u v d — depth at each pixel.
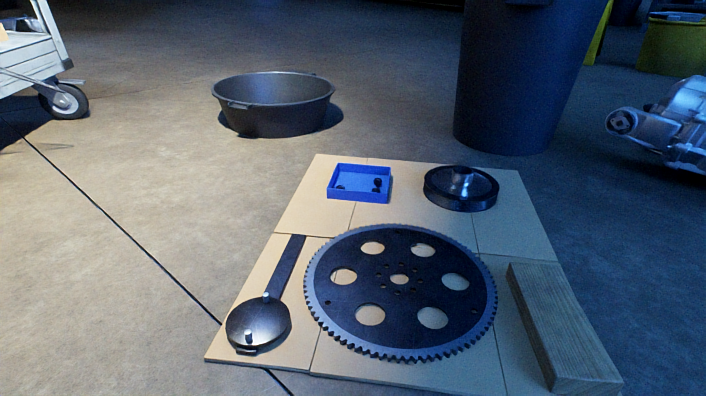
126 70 1.951
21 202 0.948
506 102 1.188
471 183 1.016
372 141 1.340
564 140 1.410
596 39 2.399
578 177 1.169
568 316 0.647
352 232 0.862
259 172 1.119
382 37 3.076
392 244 0.835
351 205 0.974
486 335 0.653
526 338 0.653
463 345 0.622
